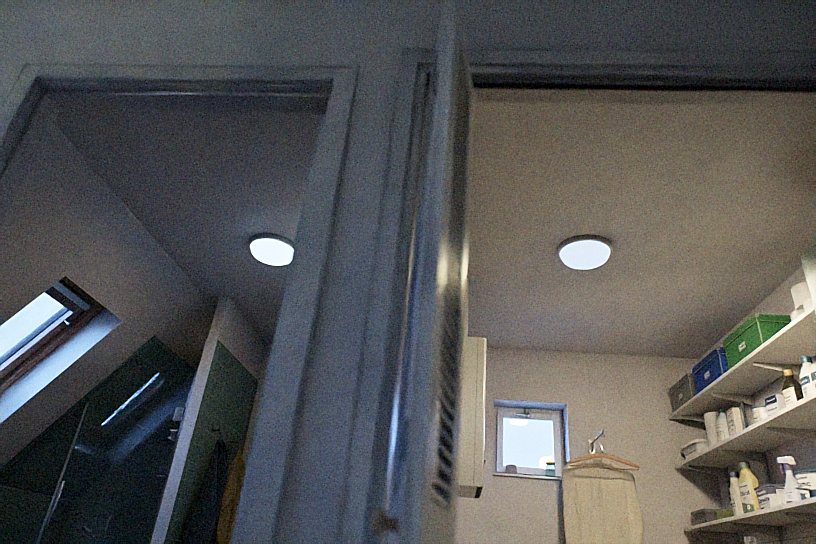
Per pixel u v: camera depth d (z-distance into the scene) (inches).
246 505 38.35
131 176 101.50
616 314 134.01
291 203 104.70
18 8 67.37
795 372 106.32
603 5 60.94
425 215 39.11
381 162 51.71
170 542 119.15
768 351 102.75
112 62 60.71
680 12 59.63
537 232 106.19
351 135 54.34
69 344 126.20
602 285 122.11
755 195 91.34
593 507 133.78
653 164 86.93
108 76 59.91
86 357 126.29
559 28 59.65
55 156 93.82
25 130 58.99
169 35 63.20
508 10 61.54
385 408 41.40
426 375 33.26
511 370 155.72
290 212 107.39
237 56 60.80
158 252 124.19
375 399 41.29
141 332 135.26
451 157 43.19
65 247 105.52
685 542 133.01
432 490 34.21
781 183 88.26
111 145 94.19
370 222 49.36
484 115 80.91
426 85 58.20
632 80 56.06
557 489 140.37
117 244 114.33
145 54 61.92
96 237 109.47
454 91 45.87
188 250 124.21
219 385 140.00
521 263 116.81
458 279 45.54
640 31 58.64
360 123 55.01
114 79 59.93
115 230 111.92
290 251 116.95
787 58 54.87
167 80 59.40
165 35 63.24
